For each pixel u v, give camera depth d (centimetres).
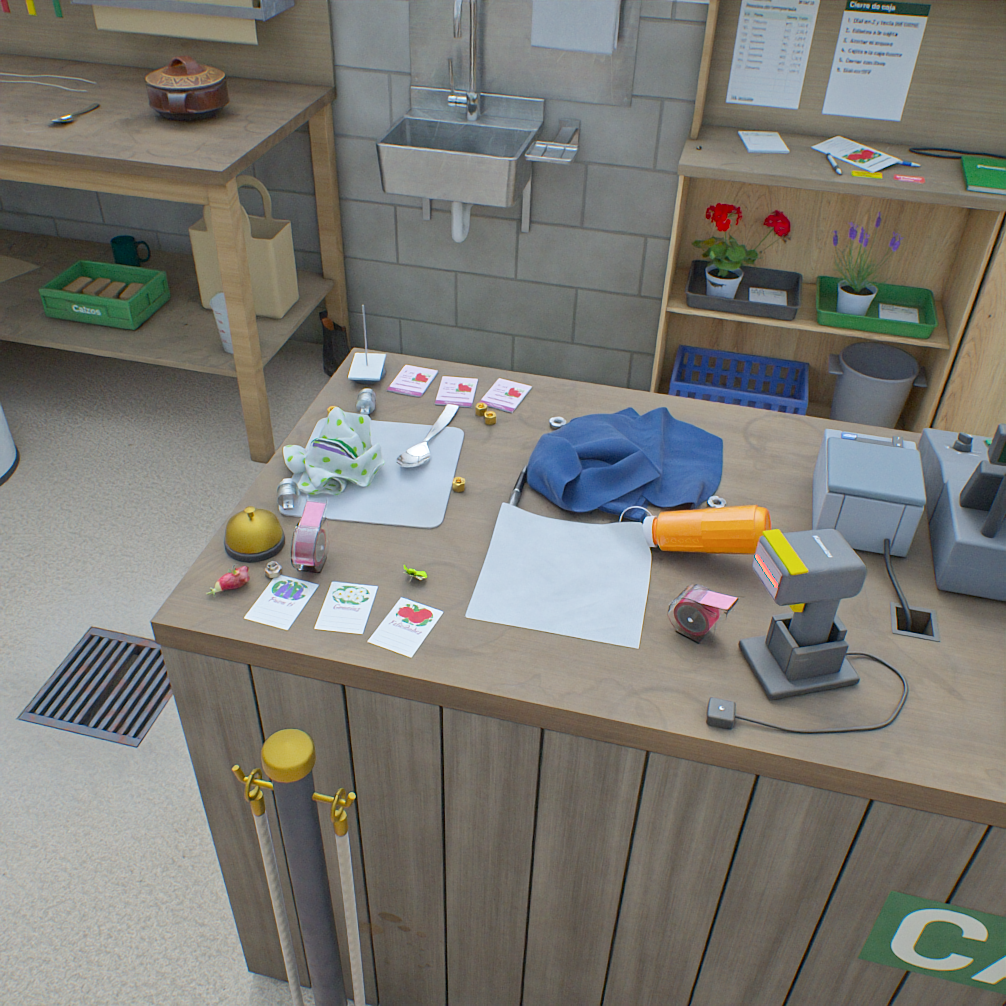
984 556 124.0
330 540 134.9
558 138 279.8
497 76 283.7
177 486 289.4
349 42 288.6
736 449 153.8
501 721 117.4
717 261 272.7
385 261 328.8
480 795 127.4
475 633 121.9
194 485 290.0
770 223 278.3
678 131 280.7
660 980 143.7
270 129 264.7
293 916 160.1
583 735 114.9
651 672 117.6
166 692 231.2
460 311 333.1
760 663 117.2
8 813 203.4
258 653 120.8
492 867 136.8
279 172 319.0
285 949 131.1
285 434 311.3
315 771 133.4
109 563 263.0
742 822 120.0
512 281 321.6
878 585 130.3
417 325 340.6
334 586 127.7
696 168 251.2
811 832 115.5
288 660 120.1
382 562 131.7
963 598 128.7
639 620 124.1
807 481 147.7
